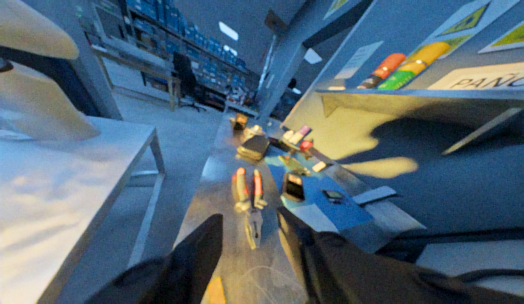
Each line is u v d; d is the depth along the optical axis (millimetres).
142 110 1806
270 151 489
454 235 282
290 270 145
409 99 298
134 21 2566
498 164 262
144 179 865
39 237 178
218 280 114
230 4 2353
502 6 305
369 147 492
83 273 448
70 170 271
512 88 197
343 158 578
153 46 2954
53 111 287
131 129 485
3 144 264
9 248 161
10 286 141
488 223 255
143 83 2993
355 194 448
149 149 1148
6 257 155
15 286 142
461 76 248
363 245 231
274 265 143
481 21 328
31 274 152
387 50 528
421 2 463
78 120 334
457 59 349
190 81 2249
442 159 327
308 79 4512
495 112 217
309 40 1302
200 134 1871
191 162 1222
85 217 215
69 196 231
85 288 424
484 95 198
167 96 3031
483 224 259
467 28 346
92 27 5019
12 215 186
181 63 2060
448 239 290
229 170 271
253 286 120
